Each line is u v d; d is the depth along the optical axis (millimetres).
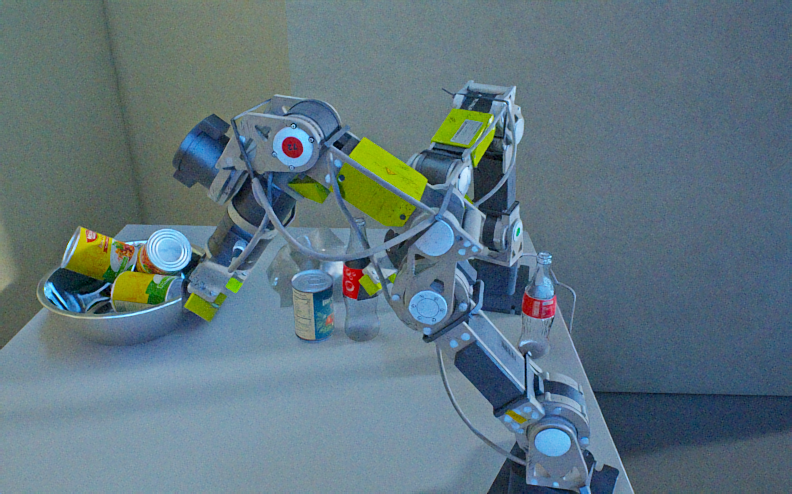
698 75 1635
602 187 1775
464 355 626
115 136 1679
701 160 1732
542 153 1737
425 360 984
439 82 1663
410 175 602
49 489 748
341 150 567
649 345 1997
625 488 754
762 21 1574
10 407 880
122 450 806
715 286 1899
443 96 1678
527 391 633
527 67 1639
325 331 1021
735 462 1806
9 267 1237
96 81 1572
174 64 1664
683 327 1965
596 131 1706
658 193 1777
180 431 838
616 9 1572
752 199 1776
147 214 1854
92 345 1016
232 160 572
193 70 1669
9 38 1226
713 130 1695
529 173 1763
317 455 800
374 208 574
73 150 1468
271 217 538
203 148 592
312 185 586
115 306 1050
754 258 1855
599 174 1758
